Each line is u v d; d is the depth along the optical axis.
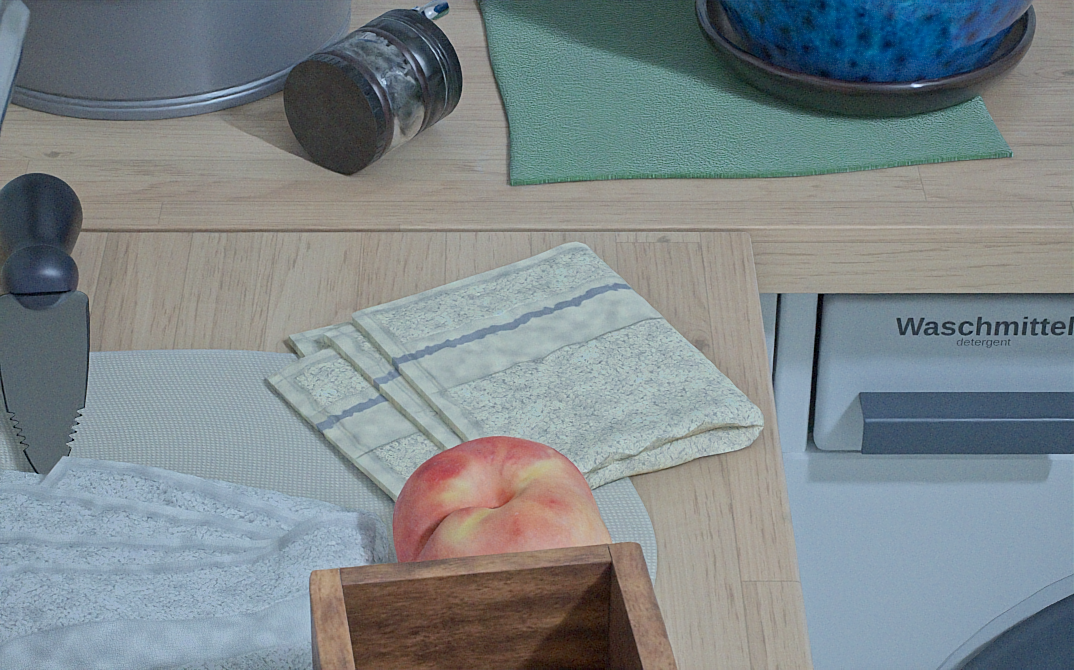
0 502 1.167
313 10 1.511
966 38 1.456
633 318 1.293
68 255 1.322
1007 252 1.410
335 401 1.256
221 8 1.464
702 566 1.172
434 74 1.439
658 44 1.559
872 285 1.420
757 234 1.403
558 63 1.538
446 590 0.991
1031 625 1.611
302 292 1.348
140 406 1.266
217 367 1.291
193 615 1.089
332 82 1.414
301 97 1.433
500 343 1.280
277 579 1.106
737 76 1.509
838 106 1.476
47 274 1.309
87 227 1.398
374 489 1.215
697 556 1.178
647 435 1.210
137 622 1.082
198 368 1.291
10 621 1.085
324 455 1.235
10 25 0.605
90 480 1.179
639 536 1.187
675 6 1.597
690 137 1.471
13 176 1.438
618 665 0.999
